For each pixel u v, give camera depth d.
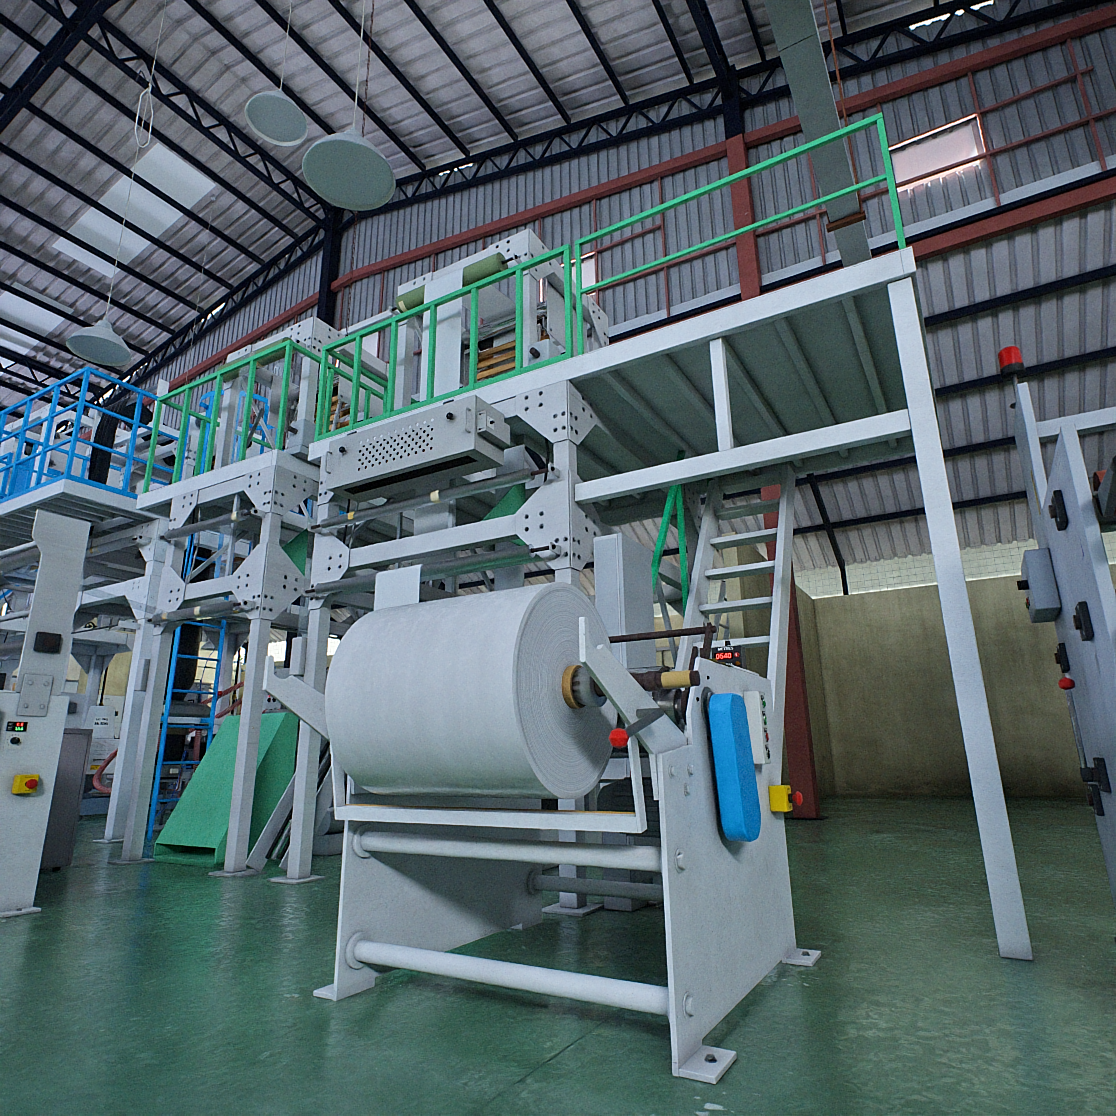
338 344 4.282
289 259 12.993
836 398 3.701
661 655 11.895
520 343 3.517
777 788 2.078
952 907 2.664
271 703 9.156
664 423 3.903
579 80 9.421
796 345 3.128
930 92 7.528
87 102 10.294
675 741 1.561
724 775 1.641
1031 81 7.034
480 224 10.706
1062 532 1.957
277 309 13.022
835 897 2.878
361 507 4.864
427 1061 1.375
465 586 13.468
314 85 10.309
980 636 9.604
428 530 3.721
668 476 2.931
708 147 8.676
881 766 9.844
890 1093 1.220
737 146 8.369
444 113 10.385
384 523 5.063
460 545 3.392
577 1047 1.431
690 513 4.693
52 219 11.848
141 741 4.329
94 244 12.416
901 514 9.792
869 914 2.568
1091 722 2.042
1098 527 1.620
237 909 2.806
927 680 9.804
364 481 3.520
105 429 6.586
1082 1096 1.200
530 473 3.206
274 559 4.165
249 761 3.832
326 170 3.230
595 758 1.609
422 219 11.455
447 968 1.631
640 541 11.533
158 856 4.192
